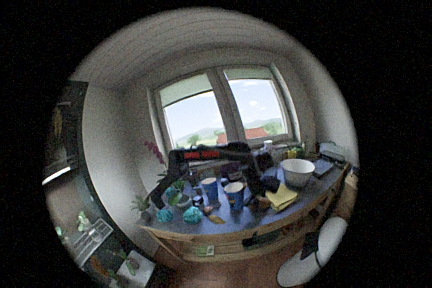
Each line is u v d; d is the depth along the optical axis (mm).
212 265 578
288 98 503
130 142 926
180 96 777
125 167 833
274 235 487
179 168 332
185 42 291
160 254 764
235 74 598
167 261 663
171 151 315
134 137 895
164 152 986
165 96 796
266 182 234
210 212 408
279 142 765
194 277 449
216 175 837
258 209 322
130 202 791
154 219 423
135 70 450
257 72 522
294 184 314
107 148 605
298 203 223
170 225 369
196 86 718
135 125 847
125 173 820
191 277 450
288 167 437
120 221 574
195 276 461
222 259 500
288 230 449
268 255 449
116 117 693
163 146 984
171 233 329
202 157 300
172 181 382
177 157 333
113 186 629
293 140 701
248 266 438
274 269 252
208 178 555
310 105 367
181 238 386
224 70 600
